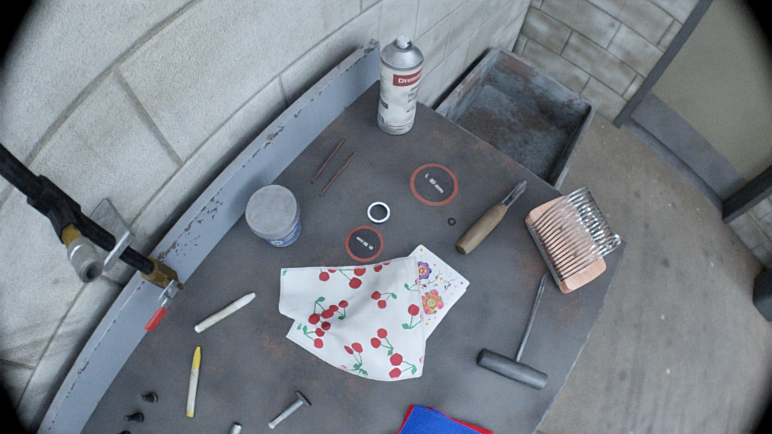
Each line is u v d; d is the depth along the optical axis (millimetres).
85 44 231
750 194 1420
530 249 591
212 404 469
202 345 504
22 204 244
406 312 518
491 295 558
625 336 1391
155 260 428
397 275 542
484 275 570
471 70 1467
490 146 665
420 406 483
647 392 1284
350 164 636
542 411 488
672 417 1225
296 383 494
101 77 274
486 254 584
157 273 425
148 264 409
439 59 1081
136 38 282
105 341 408
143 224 452
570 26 1572
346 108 684
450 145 661
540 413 486
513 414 486
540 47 1807
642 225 1613
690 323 1413
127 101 321
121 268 448
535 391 500
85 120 281
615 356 1356
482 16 1153
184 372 484
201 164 502
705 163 1662
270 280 552
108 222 346
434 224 600
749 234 1535
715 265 1544
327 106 620
